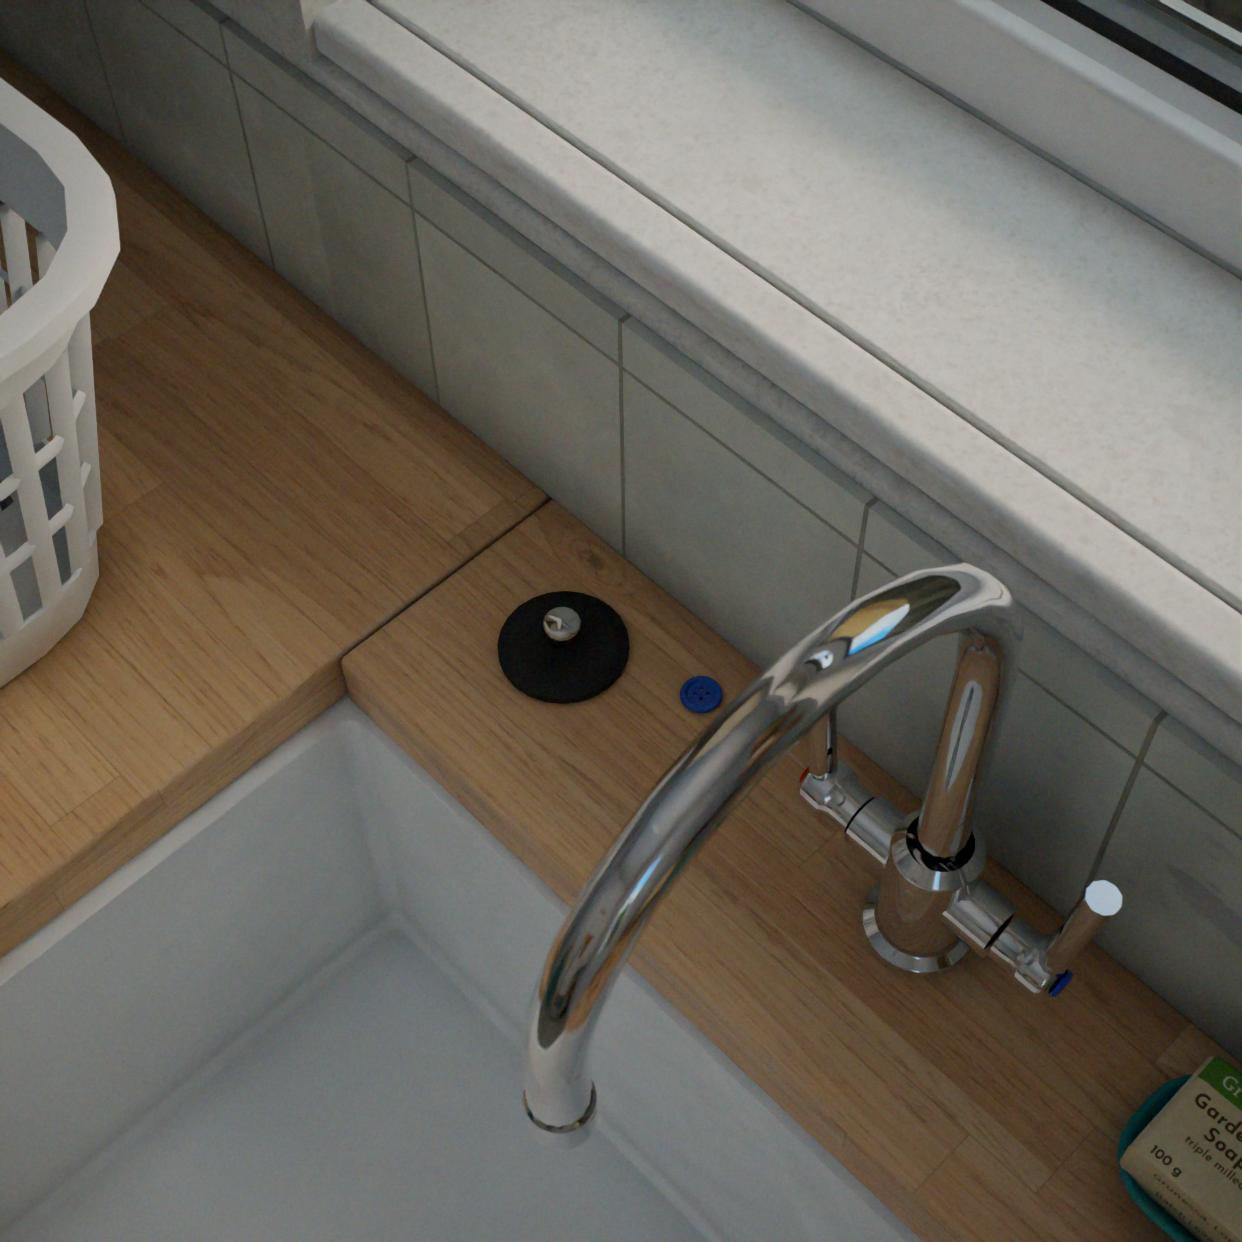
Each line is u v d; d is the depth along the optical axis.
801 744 0.944
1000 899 0.827
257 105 1.014
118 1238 1.073
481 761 0.941
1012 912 0.822
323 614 0.993
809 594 0.884
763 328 0.812
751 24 0.927
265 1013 1.143
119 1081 1.063
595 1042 1.028
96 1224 1.078
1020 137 0.877
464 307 0.974
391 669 0.973
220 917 1.035
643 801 0.565
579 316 0.889
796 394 0.813
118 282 1.133
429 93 0.902
